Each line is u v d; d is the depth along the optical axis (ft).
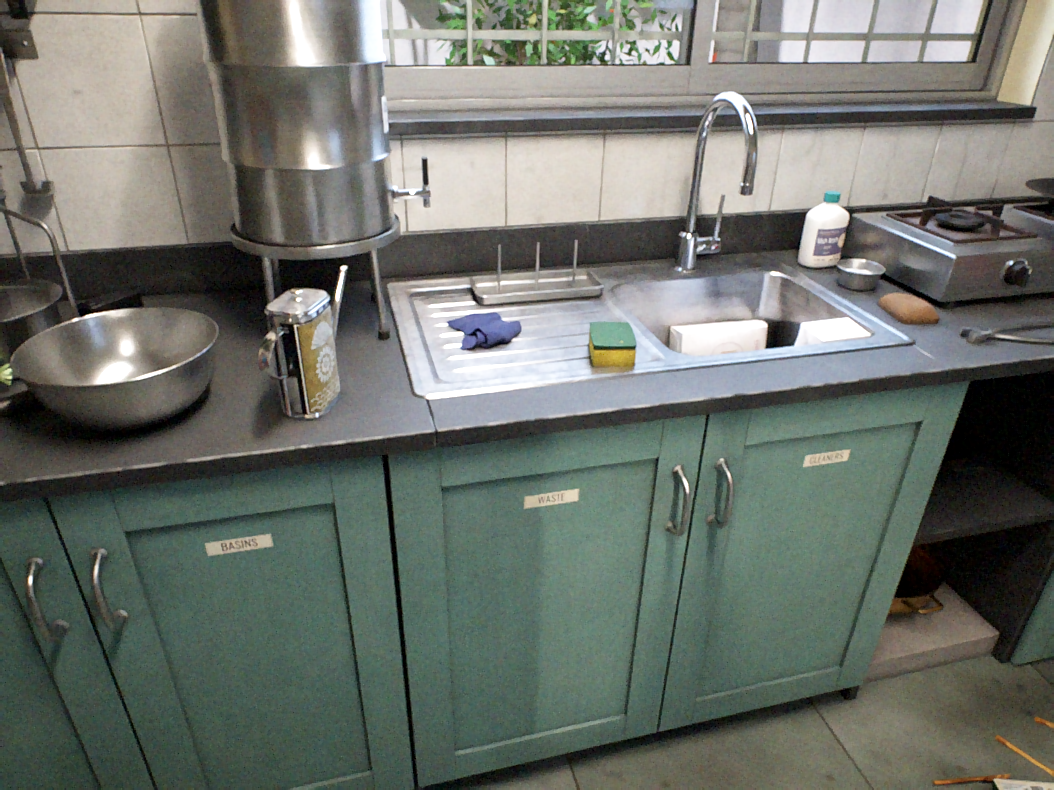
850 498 4.182
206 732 3.770
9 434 3.076
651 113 4.822
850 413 3.823
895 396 3.848
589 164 4.855
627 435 3.513
